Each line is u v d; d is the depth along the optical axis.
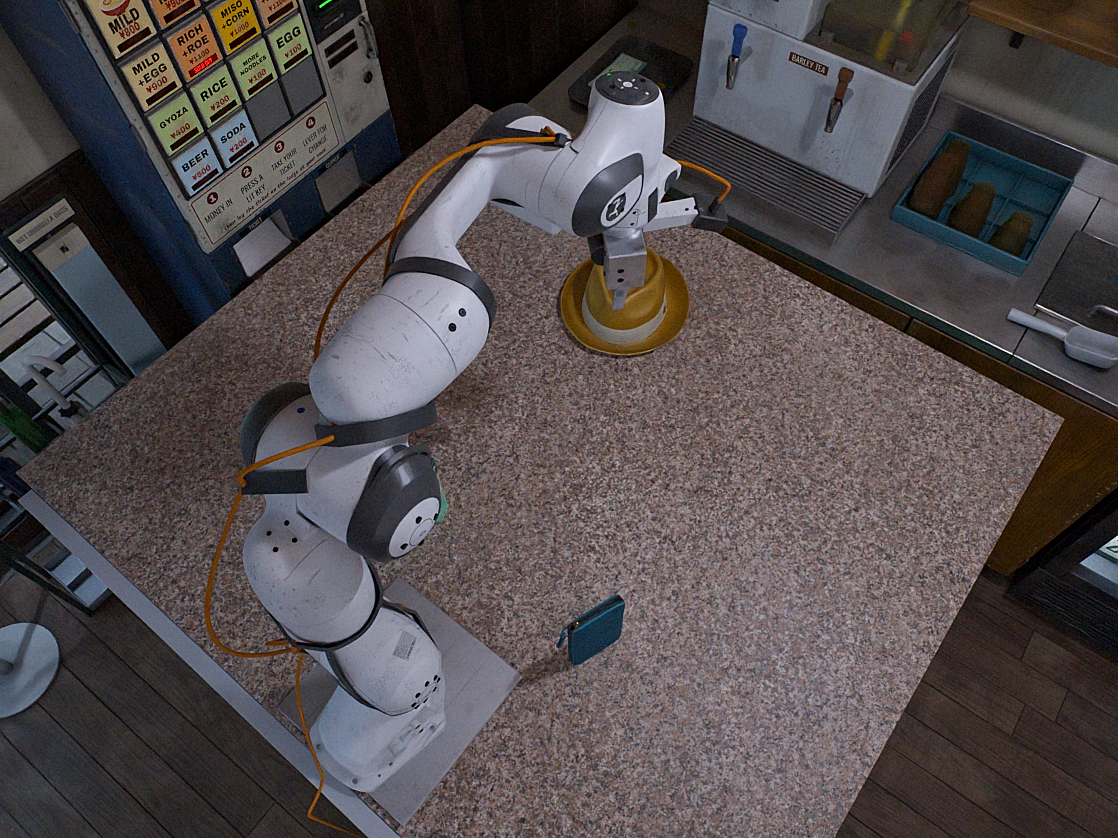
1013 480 1.557
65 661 2.266
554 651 1.400
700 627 1.419
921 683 2.219
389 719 1.235
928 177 1.970
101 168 1.960
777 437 1.607
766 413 1.635
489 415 1.638
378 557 0.789
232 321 1.761
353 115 2.103
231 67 1.731
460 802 1.282
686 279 1.811
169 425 1.631
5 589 2.372
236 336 1.741
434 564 1.480
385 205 1.931
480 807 1.278
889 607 1.434
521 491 1.552
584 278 1.810
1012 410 1.635
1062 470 1.863
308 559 0.813
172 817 2.067
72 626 2.315
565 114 2.105
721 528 1.511
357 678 1.006
